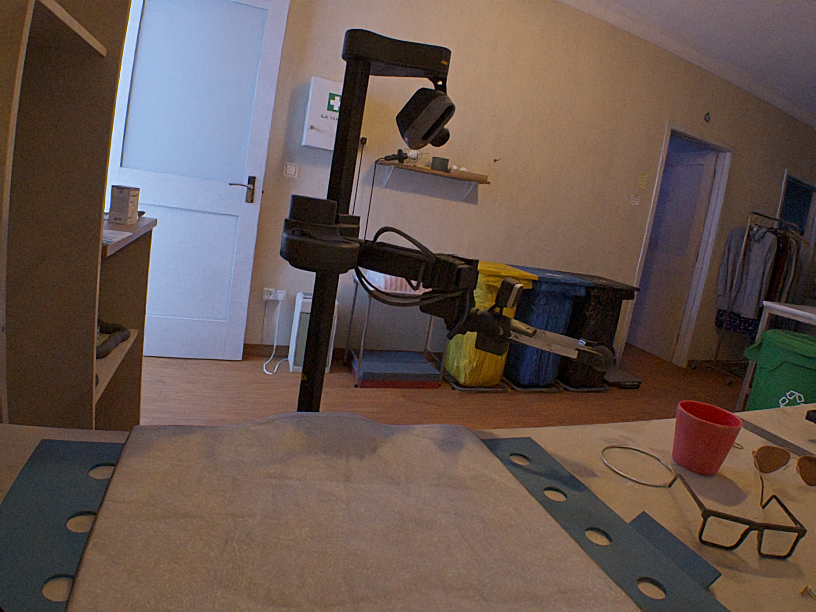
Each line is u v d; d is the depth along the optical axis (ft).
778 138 14.016
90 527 1.298
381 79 9.290
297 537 1.435
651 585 1.460
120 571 1.139
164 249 8.142
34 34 2.498
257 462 1.798
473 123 10.159
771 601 1.363
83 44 2.677
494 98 10.226
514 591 1.345
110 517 1.332
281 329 9.501
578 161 11.308
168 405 6.776
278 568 1.289
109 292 5.228
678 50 11.742
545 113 10.744
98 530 1.267
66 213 3.101
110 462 1.613
